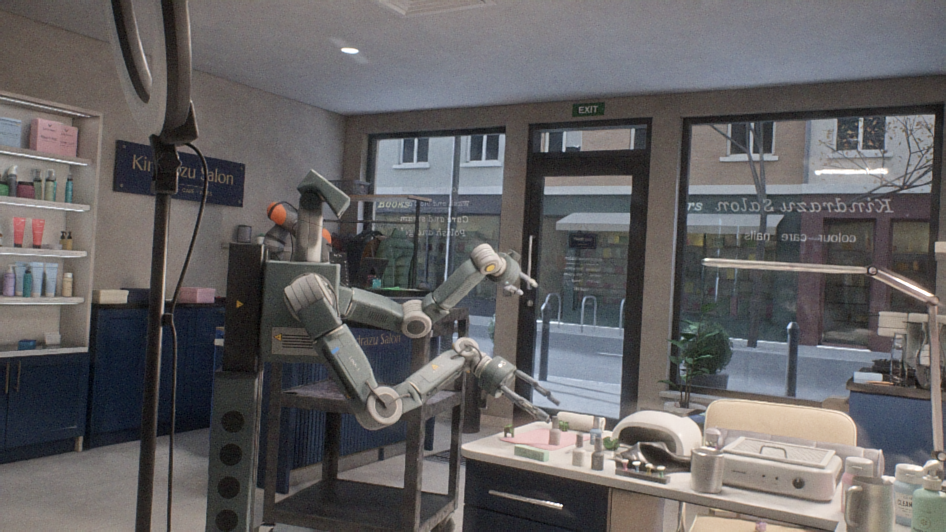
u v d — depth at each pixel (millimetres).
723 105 5434
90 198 4762
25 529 3386
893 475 2762
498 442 2140
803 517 1619
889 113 4984
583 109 5965
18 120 4437
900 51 4359
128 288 5117
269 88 6203
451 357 2115
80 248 4792
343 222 6633
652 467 1890
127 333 4965
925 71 4718
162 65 880
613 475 1850
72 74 4907
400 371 4988
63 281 4731
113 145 5169
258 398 2141
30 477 4152
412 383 2026
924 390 2720
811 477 1713
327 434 3740
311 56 5168
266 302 2039
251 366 2109
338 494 3496
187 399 5377
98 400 4804
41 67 4738
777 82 5161
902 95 4876
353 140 7111
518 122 6252
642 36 4351
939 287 4733
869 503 1469
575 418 2359
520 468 1958
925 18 3821
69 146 4793
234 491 2087
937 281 4739
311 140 6782
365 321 2468
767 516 1654
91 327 4805
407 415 3049
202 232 5821
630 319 5733
